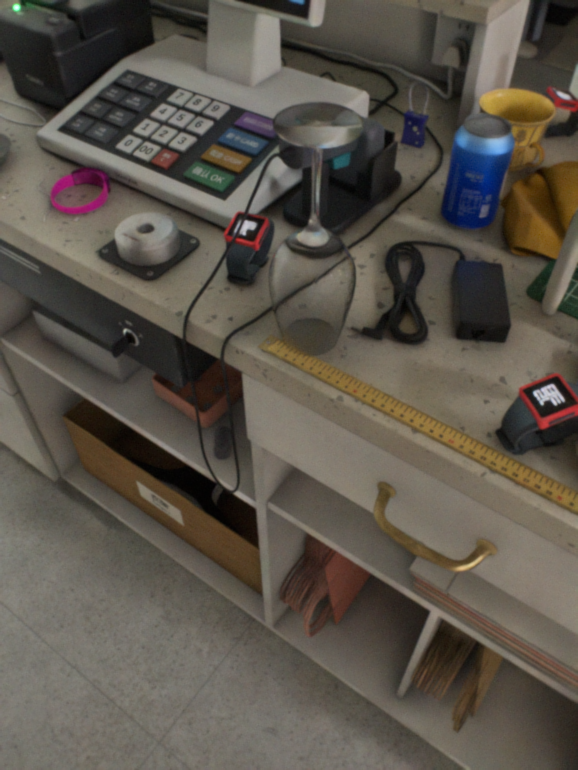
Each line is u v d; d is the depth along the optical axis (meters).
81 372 1.111
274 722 1.251
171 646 1.348
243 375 0.694
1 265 0.904
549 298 0.671
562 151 0.907
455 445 0.577
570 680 0.744
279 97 0.874
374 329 0.663
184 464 1.511
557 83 3.039
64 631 1.369
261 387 0.687
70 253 0.762
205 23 1.207
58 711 1.265
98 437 1.490
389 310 0.685
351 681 1.198
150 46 0.991
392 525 0.633
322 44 1.139
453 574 0.808
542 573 0.595
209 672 1.314
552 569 0.583
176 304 0.702
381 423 0.596
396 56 1.072
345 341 0.664
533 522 0.553
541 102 0.854
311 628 1.187
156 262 0.739
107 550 1.492
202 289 0.678
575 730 1.137
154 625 1.377
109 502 1.451
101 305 0.794
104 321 0.817
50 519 1.545
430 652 1.046
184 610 1.399
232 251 0.698
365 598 1.302
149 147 0.840
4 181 0.865
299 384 0.635
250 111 0.856
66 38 0.900
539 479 0.553
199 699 1.280
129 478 1.343
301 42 1.144
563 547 0.549
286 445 0.733
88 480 1.489
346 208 0.789
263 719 1.255
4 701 1.277
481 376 0.631
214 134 0.842
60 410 1.395
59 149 0.886
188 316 0.682
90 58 0.945
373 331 0.661
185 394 1.073
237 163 0.801
